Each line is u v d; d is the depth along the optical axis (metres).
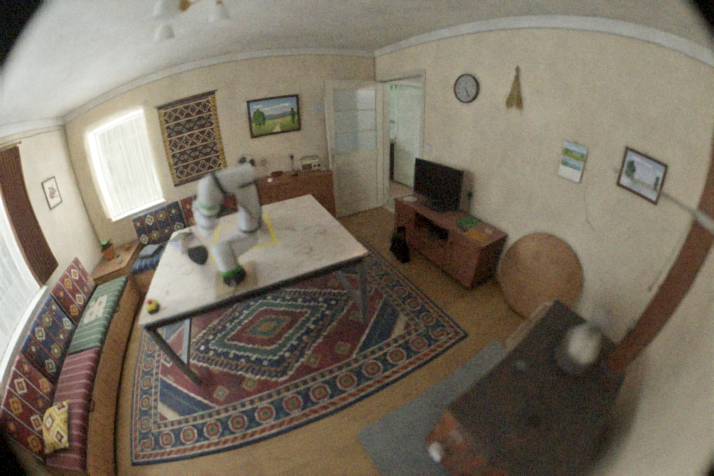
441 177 2.303
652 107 0.550
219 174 0.889
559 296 1.542
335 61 2.605
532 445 0.468
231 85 2.151
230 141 2.503
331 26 1.669
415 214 2.575
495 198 2.044
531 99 1.362
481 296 2.127
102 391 0.825
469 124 2.005
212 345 1.649
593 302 1.341
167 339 1.622
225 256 1.124
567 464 0.366
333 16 1.430
